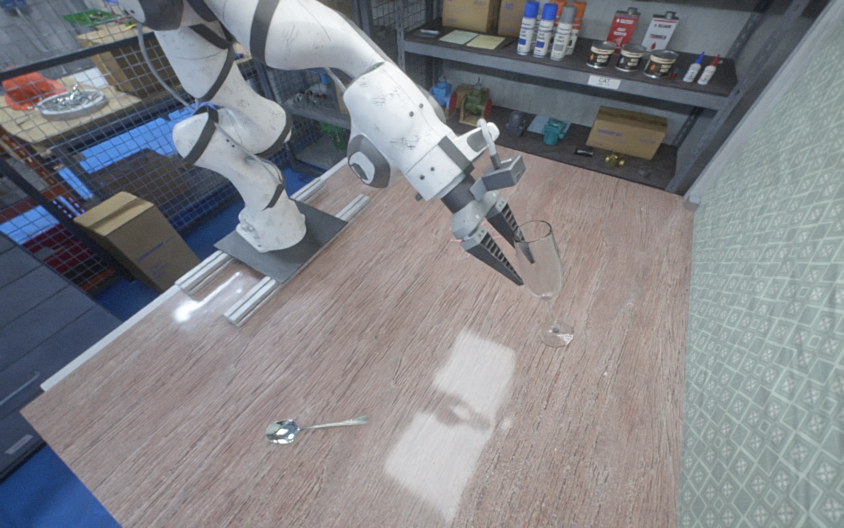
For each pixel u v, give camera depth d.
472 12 1.819
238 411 0.729
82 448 0.681
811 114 0.736
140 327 0.867
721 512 0.517
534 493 0.631
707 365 0.715
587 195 1.236
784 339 0.541
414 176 0.429
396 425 0.710
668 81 1.400
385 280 0.970
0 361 1.182
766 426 0.504
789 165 0.735
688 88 1.361
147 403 0.740
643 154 1.834
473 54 1.675
